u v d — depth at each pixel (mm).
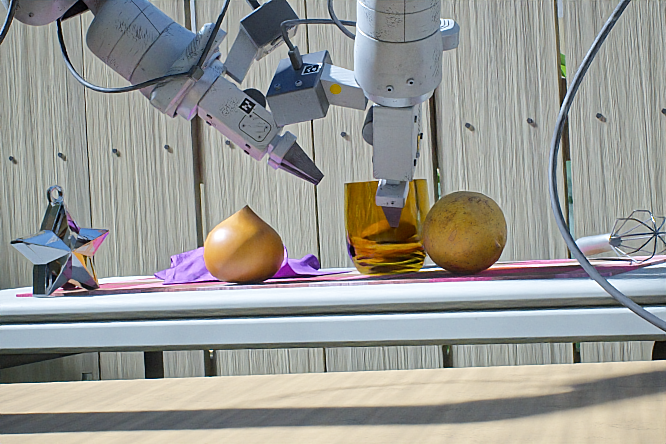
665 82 1726
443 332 1256
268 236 1426
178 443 820
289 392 1026
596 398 910
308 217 1884
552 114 1774
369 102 1850
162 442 827
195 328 1335
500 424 826
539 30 1777
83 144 1989
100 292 1460
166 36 1472
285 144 1463
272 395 1014
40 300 1404
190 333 1337
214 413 937
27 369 2027
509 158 1793
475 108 1806
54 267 1448
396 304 1271
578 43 1760
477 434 794
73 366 2002
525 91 1784
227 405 973
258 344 1315
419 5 1324
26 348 1396
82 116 1989
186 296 1345
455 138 1815
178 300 1342
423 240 1406
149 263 1960
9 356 1524
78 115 1991
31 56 2013
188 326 1338
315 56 1427
